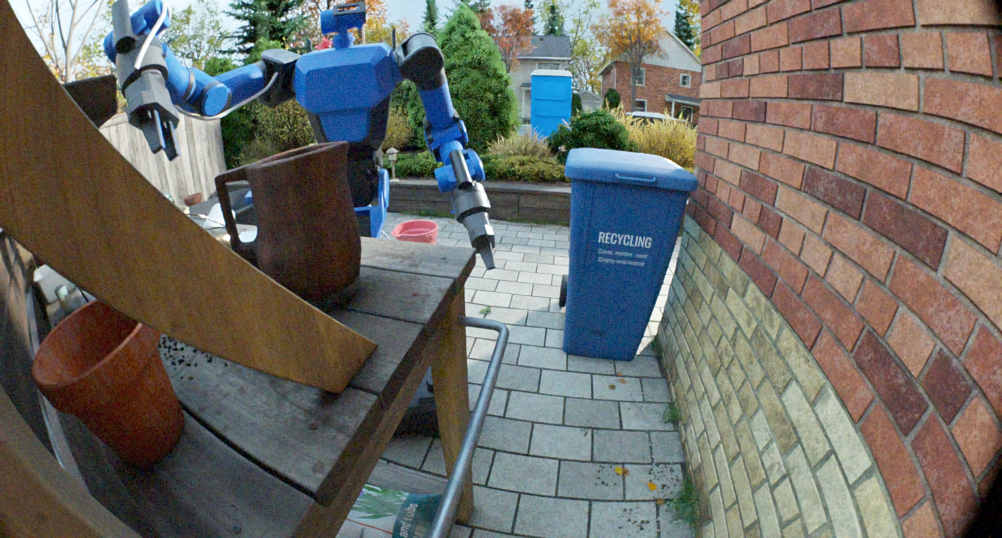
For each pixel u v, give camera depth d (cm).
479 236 71.9
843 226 38.1
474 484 92.8
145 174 297.7
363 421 21.8
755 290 72.6
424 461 101.2
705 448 79.2
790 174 57.4
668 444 98.4
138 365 12.5
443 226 325.4
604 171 111.6
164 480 12.1
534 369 145.8
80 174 5.6
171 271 10.3
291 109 485.9
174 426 15.7
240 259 14.4
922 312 15.6
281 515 13.3
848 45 28.1
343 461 18.9
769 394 55.6
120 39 21.6
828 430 31.2
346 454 19.3
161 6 27.6
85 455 12.4
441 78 86.0
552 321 180.2
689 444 91.5
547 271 236.2
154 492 10.8
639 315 133.2
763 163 70.3
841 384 32.0
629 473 90.1
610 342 143.5
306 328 19.9
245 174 29.0
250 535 11.3
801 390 44.2
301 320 19.4
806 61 43.7
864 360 27.4
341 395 23.7
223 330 13.2
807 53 42.5
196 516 10.9
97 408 9.2
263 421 20.0
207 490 13.0
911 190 19.4
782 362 53.9
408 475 71.8
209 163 411.1
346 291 35.6
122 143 251.1
